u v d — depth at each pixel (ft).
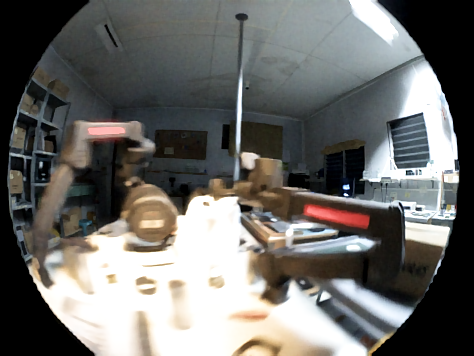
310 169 13.491
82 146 1.063
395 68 4.368
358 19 2.894
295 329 0.784
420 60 2.120
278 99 11.400
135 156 1.825
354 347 0.394
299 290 1.296
